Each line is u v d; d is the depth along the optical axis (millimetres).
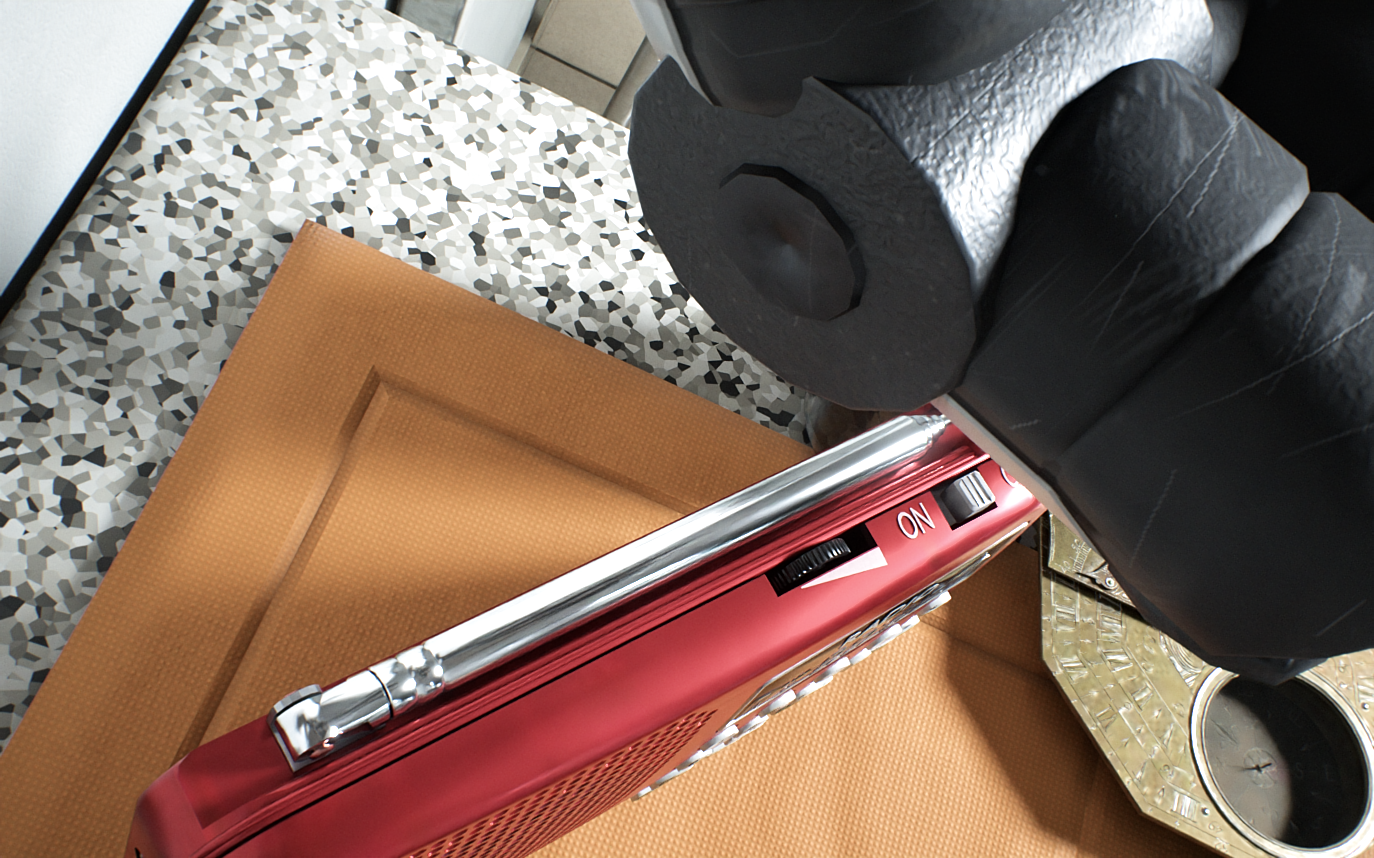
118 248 272
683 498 281
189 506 255
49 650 243
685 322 301
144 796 175
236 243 279
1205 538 75
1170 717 283
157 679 243
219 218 280
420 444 270
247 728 176
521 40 1335
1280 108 92
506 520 269
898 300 77
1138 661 286
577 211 303
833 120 72
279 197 285
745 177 78
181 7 294
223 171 284
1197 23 82
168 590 249
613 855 252
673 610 193
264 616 251
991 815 275
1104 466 76
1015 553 298
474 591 263
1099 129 75
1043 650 281
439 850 181
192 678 244
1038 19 72
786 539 202
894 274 76
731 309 86
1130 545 79
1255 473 74
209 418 262
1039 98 75
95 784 234
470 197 297
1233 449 74
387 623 256
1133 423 75
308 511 260
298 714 172
